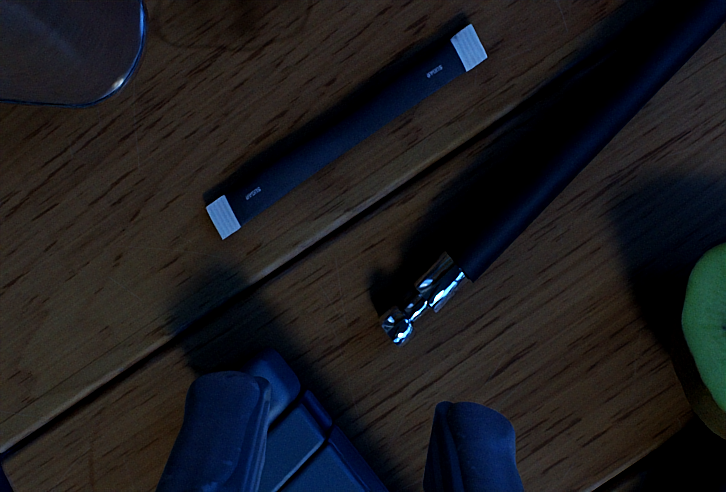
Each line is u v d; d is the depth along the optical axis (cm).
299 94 30.1
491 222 28.2
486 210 28.4
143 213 30.3
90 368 30.3
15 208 30.5
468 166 29.8
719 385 25.2
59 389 30.4
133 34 26.0
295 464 26.8
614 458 29.5
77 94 25.6
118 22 24.7
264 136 30.1
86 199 30.4
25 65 21.8
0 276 30.5
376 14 30.0
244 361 30.1
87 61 23.9
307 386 30.0
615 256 29.6
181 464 11.8
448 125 29.8
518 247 29.7
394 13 29.9
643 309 29.5
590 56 29.8
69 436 30.3
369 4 30.0
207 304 30.1
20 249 30.4
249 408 13.1
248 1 30.1
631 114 28.4
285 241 30.0
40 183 30.4
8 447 30.6
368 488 27.4
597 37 29.6
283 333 30.0
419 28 29.9
